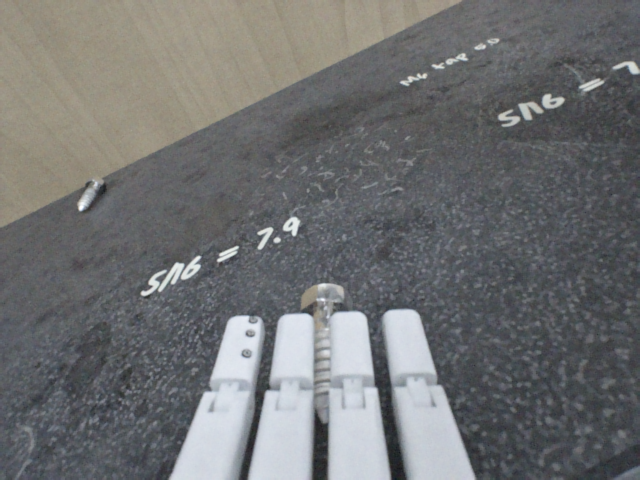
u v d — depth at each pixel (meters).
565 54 0.333
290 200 0.318
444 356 0.162
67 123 0.598
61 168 0.631
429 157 0.288
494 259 0.192
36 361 0.276
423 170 0.277
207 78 0.617
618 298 0.154
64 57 0.552
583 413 0.128
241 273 0.264
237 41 0.600
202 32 0.581
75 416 0.218
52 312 0.324
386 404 0.156
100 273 0.347
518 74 0.338
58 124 0.596
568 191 0.208
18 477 0.199
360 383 0.117
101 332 0.273
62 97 0.578
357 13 0.625
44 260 0.424
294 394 0.114
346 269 0.227
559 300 0.162
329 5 0.608
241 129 0.523
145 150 0.651
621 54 0.298
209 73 0.614
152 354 0.234
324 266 0.237
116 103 0.602
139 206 0.442
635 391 0.128
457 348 0.163
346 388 0.116
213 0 0.564
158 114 0.626
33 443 0.214
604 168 0.211
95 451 0.193
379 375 0.167
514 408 0.137
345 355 0.123
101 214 0.471
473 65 0.391
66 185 0.647
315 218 0.282
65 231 0.473
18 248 0.491
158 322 0.257
